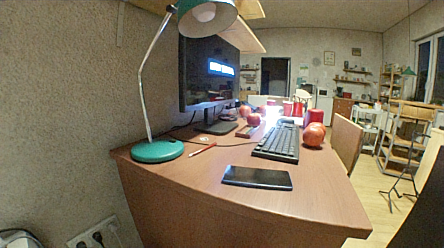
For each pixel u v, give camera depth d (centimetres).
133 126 58.0
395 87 245.1
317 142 47.4
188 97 49.9
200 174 35.0
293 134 57.9
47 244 26.6
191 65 48.8
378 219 76.3
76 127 37.9
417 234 18.1
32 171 26.0
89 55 37.8
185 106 49.3
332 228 17.9
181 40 44.1
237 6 106.2
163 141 48.8
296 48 417.0
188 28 34.5
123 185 48.7
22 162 23.7
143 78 59.0
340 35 340.5
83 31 33.9
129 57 51.3
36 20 21.6
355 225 16.4
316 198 24.5
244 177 32.1
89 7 32.9
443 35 104.4
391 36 234.9
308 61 409.6
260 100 255.4
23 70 22.1
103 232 44.8
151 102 64.9
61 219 32.2
